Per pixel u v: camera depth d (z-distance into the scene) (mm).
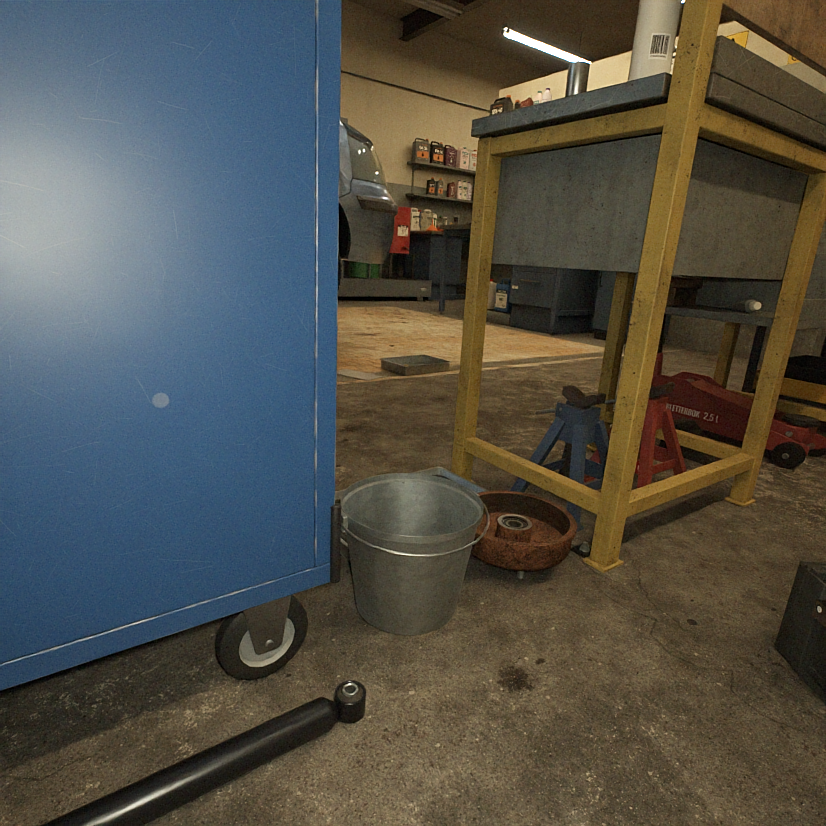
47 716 662
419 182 7488
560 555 958
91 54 416
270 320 555
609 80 4386
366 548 793
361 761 625
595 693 744
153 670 739
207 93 468
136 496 524
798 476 1595
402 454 1599
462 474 1380
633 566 1064
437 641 826
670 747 665
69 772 592
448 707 706
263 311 548
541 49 6542
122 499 518
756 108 907
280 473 609
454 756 637
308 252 559
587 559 1069
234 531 595
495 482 1430
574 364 3195
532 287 4541
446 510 955
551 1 6040
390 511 971
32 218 422
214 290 515
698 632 880
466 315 1283
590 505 1059
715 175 971
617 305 1597
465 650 810
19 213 417
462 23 6734
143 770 599
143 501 530
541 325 4577
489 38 7143
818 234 1196
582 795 599
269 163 513
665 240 869
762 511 1345
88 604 526
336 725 670
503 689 746
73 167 428
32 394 453
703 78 813
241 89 482
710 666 806
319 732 636
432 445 1685
